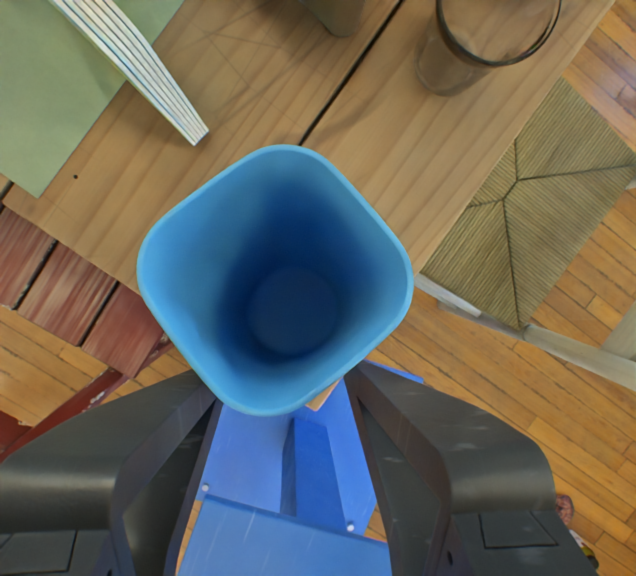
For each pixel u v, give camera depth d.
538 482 0.069
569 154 0.662
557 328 1.174
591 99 1.114
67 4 0.161
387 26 0.331
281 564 0.438
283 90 0.330
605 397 1.209
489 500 0.068
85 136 0.321
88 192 0.325
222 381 0.107
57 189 0.323
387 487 0.103
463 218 0.658
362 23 0.329
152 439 0.077
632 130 1.132
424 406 0.092
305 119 0.333
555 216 0.671
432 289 0.845
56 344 1.062
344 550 0.442
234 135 0.330
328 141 0.336
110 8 0.167
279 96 0.330
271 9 0.323
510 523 0.067
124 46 0.172
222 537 0.429
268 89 0.329
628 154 0.671
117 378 0.632
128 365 0.637
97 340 0.629
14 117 0.314
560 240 0.676
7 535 0.061
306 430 1.064
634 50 1.110
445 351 1.152
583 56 1.100
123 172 0.326
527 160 0.658
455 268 0.666
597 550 1.260
